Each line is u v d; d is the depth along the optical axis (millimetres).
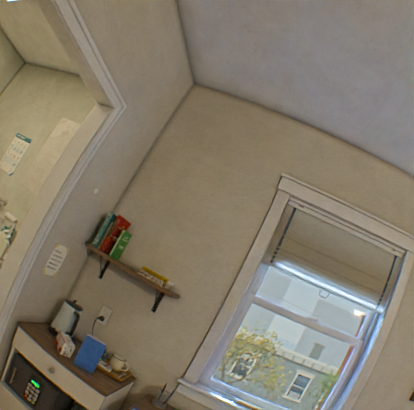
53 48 2648
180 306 1732
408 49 1061
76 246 1710
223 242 1838
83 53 1129
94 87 1382
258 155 2006
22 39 2701
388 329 1519
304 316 1756
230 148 2042
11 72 3142
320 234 1804
